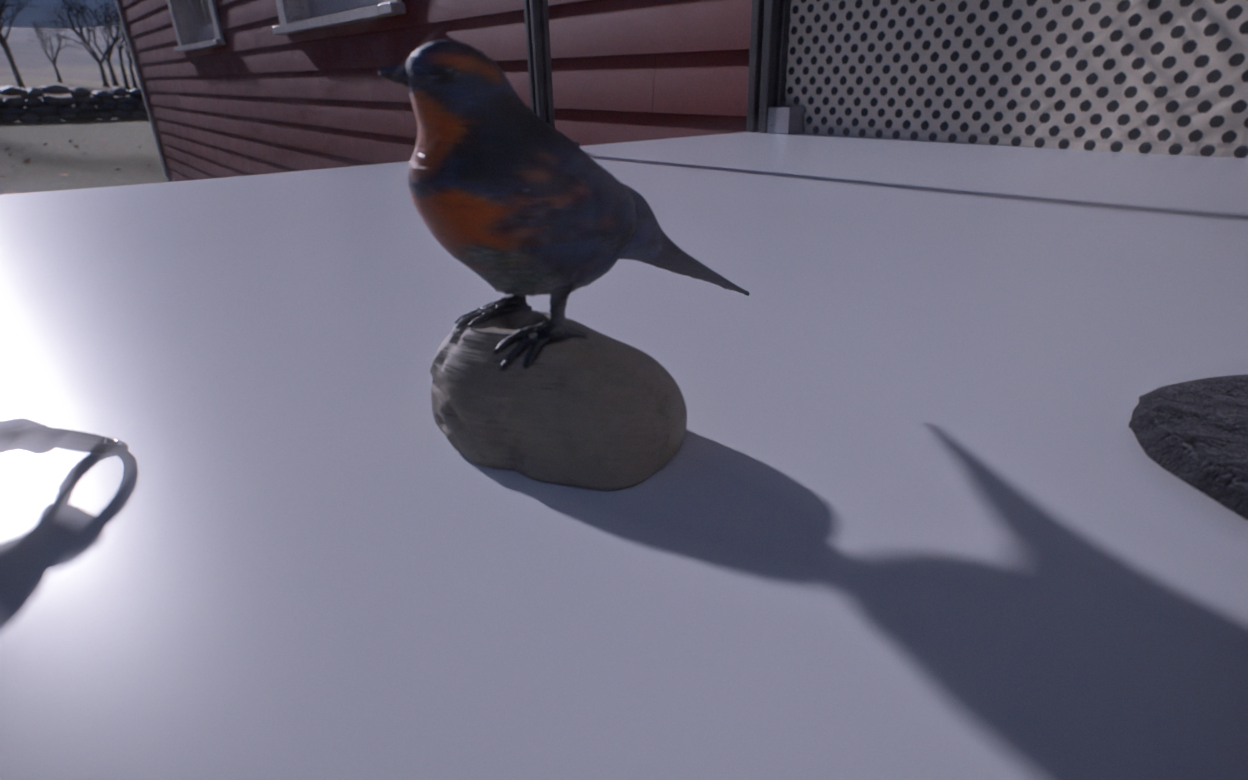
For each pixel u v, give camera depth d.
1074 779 0.093
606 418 0.159
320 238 0.416
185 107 5.014
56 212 0.512
